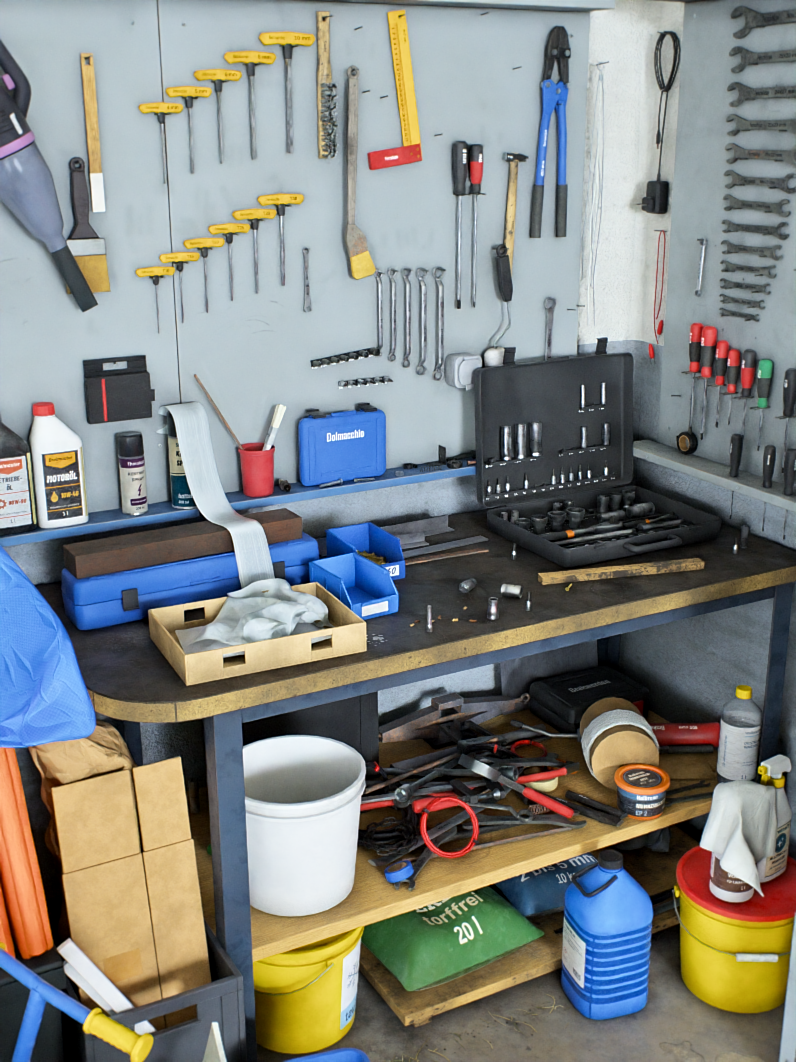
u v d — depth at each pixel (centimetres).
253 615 233.0
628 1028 259.8
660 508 302.6
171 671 219.3
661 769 280.5
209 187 253.4
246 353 266.8
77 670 193.2
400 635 234.0
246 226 257.8
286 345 270.6
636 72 298.0
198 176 251.7
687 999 268.2
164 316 256.1
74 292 239.7
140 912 225.2
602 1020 262.1
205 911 244.4
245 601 234.3
